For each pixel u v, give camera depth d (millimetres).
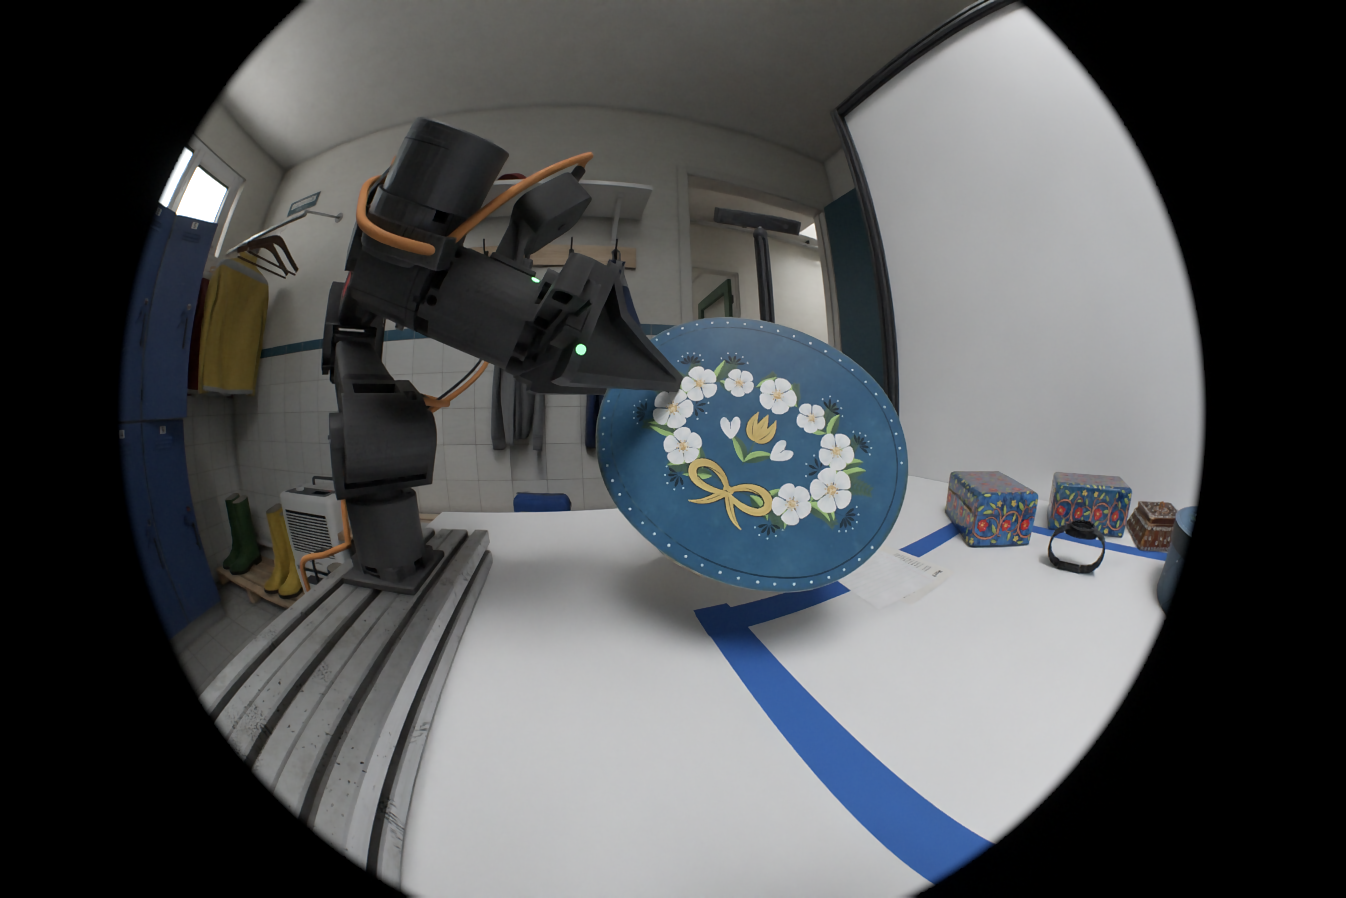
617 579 299
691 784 85
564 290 114
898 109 461
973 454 469
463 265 143
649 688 156
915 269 580
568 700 141
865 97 535
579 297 118
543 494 1210
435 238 120
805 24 646
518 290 159
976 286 432
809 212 1705
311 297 969
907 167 515
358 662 87
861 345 1501
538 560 330
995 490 252
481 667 155
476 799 57
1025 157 211
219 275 398
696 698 147
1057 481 216
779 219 535
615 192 1154
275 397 914
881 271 655
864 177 652
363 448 148
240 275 556
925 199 499
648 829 59
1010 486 251
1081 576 102
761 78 1062
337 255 1001
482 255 156
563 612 236
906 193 546
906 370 645
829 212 1580
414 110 953
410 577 178
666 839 53
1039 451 319
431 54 630
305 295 954
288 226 848
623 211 1308
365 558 160
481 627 199
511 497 1284
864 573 266
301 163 791
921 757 62
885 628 179
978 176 343
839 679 142
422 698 100
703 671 171
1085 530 112
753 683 155
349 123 776
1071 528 132
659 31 802
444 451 1206
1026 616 114
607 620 230
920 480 577
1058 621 83
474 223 136
